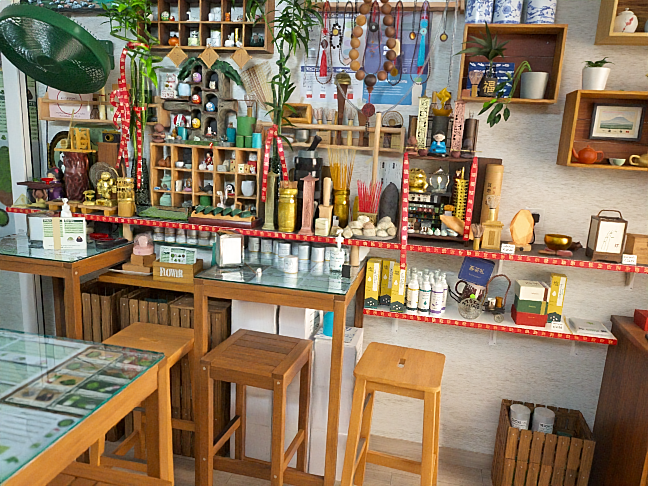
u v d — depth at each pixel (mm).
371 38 2259
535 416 2313
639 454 1884
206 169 2470
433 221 2264
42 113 2593
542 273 2303
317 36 2308
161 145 2521
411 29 2216
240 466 2112
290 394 2366
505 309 2371
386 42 2113
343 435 2350
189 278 2328
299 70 2357
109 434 2601
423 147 2104
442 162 2300
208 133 2451
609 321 2282
